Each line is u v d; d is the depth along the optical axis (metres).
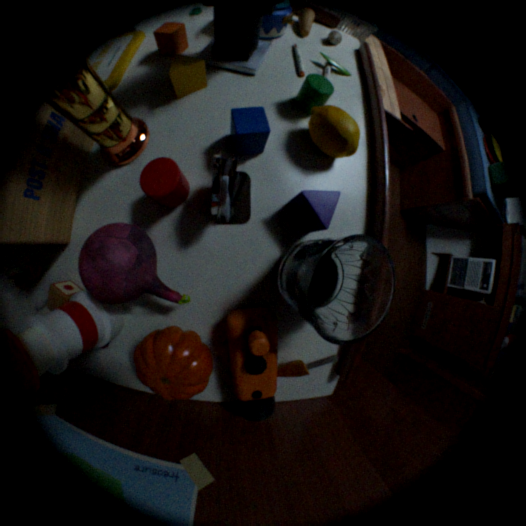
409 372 1.151
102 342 0.130
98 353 0.160
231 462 0.111
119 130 0.105
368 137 0.183
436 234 1.075
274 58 0.147
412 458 0.259
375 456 0.313
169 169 0.118
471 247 0.856
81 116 0.066
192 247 0.167
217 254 0.172
